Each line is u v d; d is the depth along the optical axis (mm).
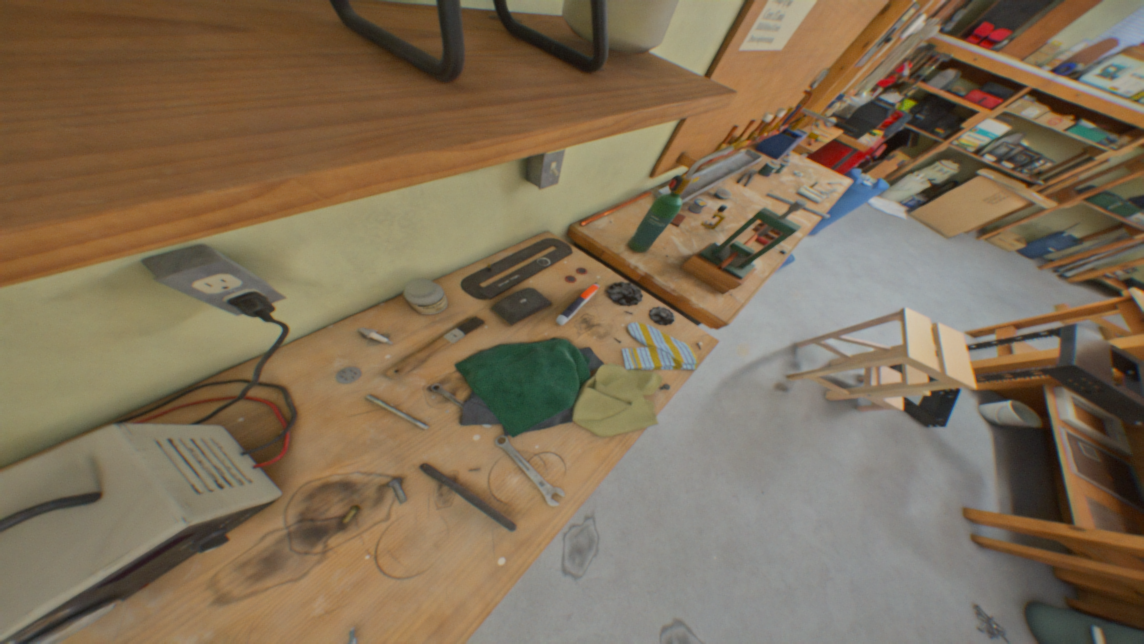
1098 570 1133
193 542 311
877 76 2125
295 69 153
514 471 474
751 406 1618
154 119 111
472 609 376
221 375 465
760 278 943
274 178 107
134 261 293
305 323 510
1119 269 3299
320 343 525
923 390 1361
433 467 449
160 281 287
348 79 159
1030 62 2746
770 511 1321
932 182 3763
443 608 371
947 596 1272
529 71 223
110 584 263
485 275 686
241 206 106
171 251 306
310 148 120
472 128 157
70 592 239
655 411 584
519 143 170
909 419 1801
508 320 613
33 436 361
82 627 283
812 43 1000
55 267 87
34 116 100
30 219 80
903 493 1508
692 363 652
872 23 1285
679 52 597
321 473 422
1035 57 2715
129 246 94
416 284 541
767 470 1428
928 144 3806
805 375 1678
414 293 529
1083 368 1218
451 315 612
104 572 248
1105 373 1232
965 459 1716
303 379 486
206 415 432
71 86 112
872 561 1290
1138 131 2920
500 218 644
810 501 1385
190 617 327
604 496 1218
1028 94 3129
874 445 1639
